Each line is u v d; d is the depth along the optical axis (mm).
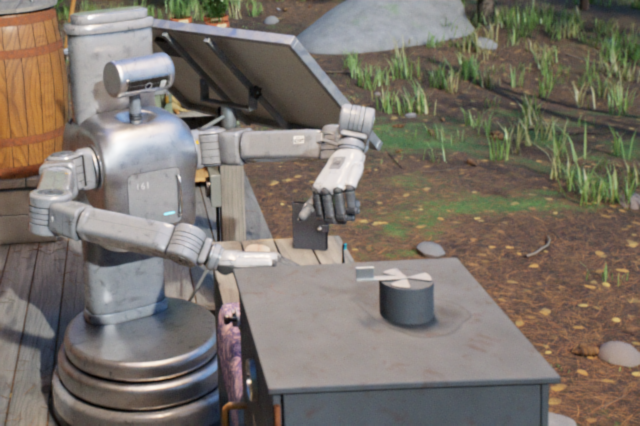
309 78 3608
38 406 3556
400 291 1773
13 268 4741
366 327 1779
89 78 3302
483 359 1658
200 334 3384
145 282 3516
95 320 3484
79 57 3287
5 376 3770
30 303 4364
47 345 3985
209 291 4379
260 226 5085
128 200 3164
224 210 4012
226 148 3264
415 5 9532
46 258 4836
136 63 3139
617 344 3706
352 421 1626
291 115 4005
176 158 3201
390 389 1615
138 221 2497
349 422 1626
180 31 3773
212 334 3382
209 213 5303
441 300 1868
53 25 4952
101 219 2545
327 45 9164
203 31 3680
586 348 3723
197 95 4371
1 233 5024
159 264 3537
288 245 3082
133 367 3219
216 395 3306
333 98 3580
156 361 3229
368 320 1804
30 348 3970
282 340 1747
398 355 1680
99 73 3306
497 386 1616
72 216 2576
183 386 3233
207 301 4285
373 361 1665
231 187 3991
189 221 3277
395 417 1625
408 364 1651
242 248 3110
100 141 3150
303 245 3045
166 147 3186
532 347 1690
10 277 4642
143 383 3232
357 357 1679
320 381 1611
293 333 1769
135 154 3147
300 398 1616
